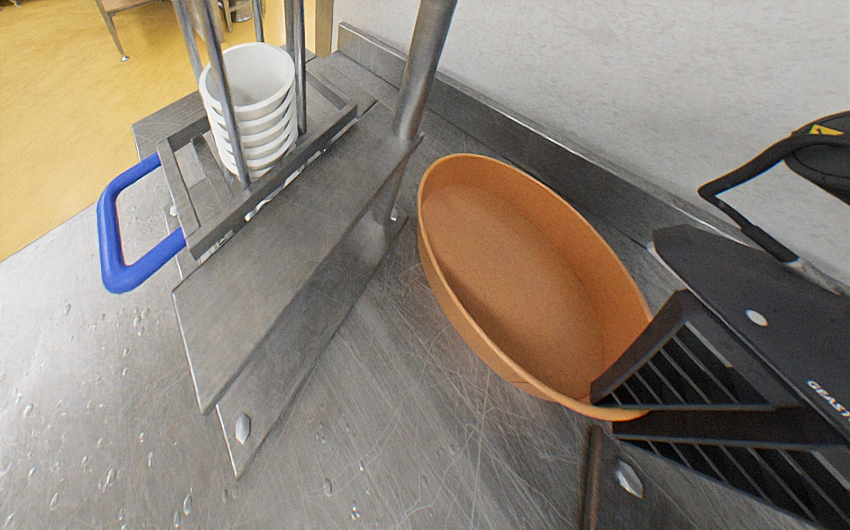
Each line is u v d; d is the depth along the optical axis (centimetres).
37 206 107.0
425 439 20.1
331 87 26.2
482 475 18.8
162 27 229.2
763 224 26.6
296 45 17.6
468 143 41.2
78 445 20.4
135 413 21.5
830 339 12.7
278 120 19.2
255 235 17.4
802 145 13.9
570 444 19.7
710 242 16.2
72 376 23.2
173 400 22.0
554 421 20.5
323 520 17.7
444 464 19.2
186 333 13.8
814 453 19.1
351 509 18.0
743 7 23.6
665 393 16.8
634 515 17.0
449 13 16.6
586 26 32.2
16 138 135.5
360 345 24.1
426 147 40.8
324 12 73.5
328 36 75.7
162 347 24.4
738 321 14.4
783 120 23.9
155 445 20.2
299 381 21.9
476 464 19.2
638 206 28.7
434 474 18.9
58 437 20.7
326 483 18.8
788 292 13.6
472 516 17.7
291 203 19.0
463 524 17.5
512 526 17.4
